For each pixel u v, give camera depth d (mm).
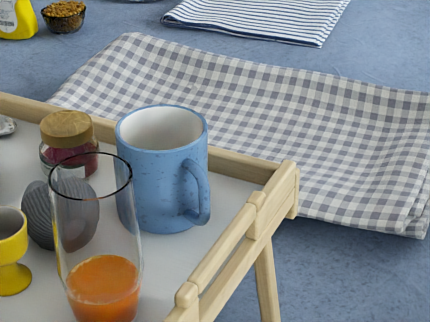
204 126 740
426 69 1503
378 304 1003
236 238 685
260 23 1628
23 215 685
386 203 1077
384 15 1662
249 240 740
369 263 1063
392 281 1034
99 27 1679
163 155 708
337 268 1061
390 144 1213
